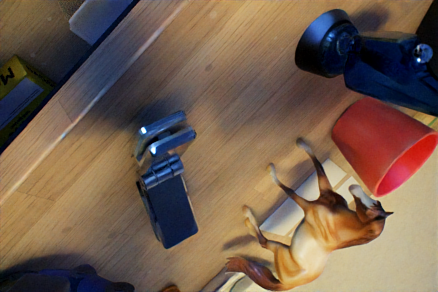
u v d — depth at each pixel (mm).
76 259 466
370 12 473
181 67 369
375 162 544
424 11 536
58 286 130
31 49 1046
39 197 376
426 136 532
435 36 535
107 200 430
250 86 439
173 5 333
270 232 728
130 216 470
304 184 673
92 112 347
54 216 402
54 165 361
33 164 351
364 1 454
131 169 420
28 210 378
